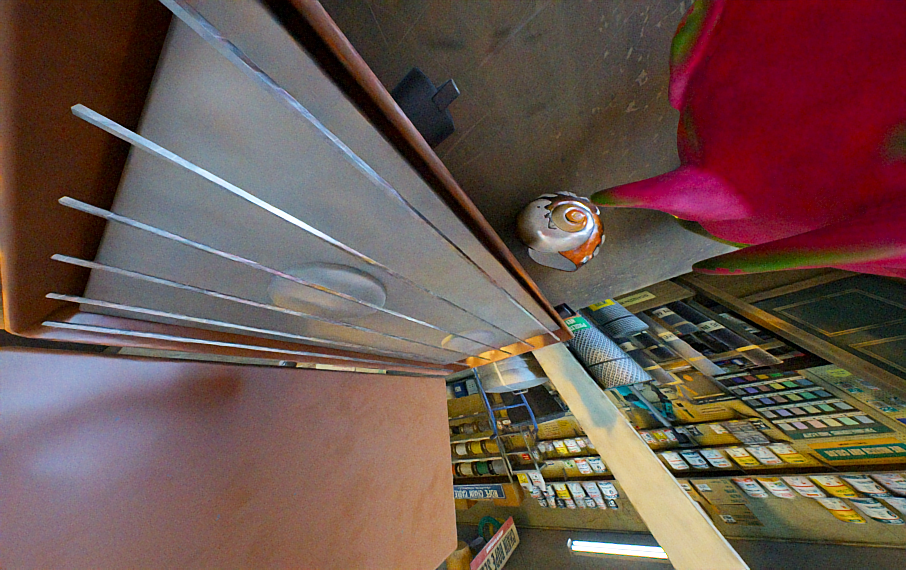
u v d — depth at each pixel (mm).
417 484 265
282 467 179
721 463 2378
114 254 107
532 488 3053
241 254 119
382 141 83
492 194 153
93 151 73
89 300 109
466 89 102
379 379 298
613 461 884
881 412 2118
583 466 2983
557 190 159
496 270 171
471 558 1963
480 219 100
